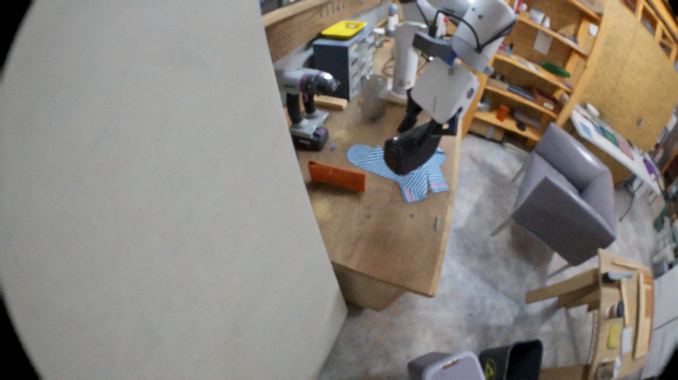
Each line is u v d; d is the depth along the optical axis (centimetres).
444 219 59.2
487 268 132.6
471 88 31.8
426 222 59.0
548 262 127.5
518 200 120.4
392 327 116.1
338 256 54.4
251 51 8.7
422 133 38.2
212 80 7.3
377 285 60.4
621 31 53.9
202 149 8.1
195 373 9.0
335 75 84.2
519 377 69.1
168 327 7.2
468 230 150.9
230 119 9.1
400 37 70.9
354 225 59.3
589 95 124.1
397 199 63.6
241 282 13.2
